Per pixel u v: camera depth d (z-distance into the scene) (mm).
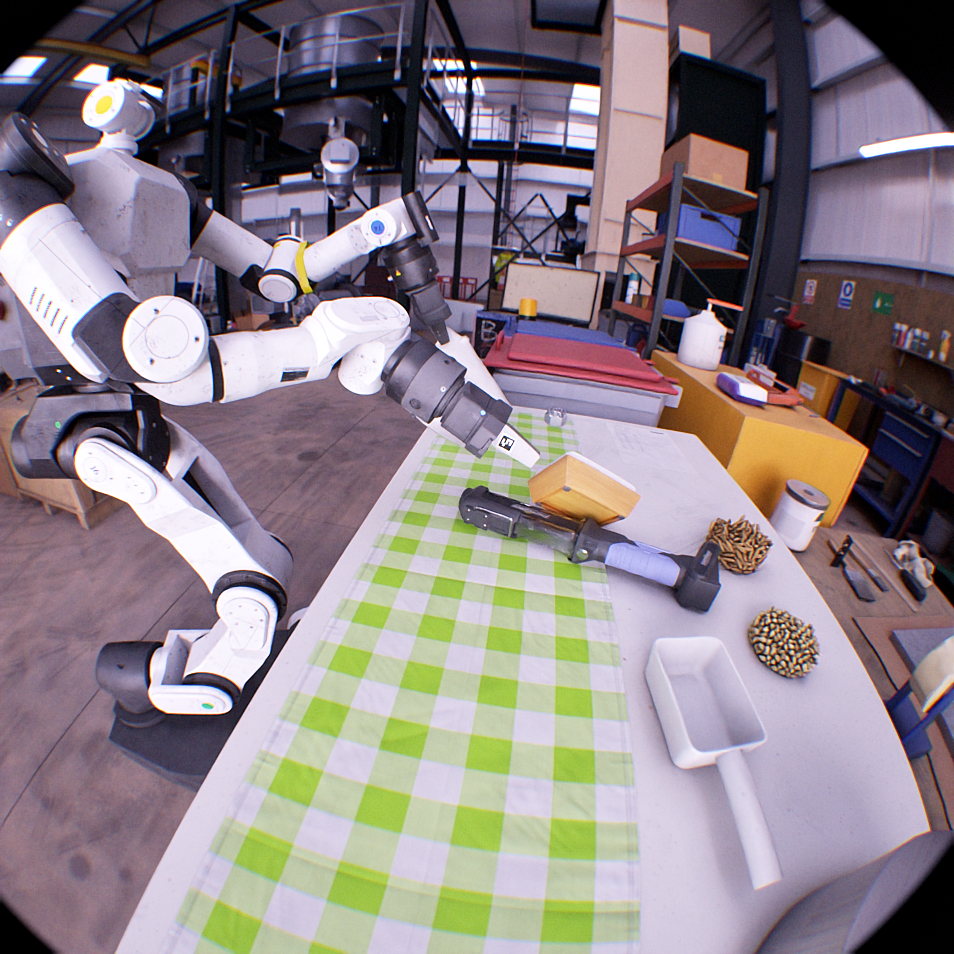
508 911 176
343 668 342
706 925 146
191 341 302
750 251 1350
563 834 223
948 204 1236
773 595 443
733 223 1363
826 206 3048
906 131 1329
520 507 531
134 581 1393
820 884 140
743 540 480
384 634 381
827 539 778
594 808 239
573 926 163
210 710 764
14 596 1156
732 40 3633
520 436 505
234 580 638
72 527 1626
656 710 313
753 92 2927
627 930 155
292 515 1912
